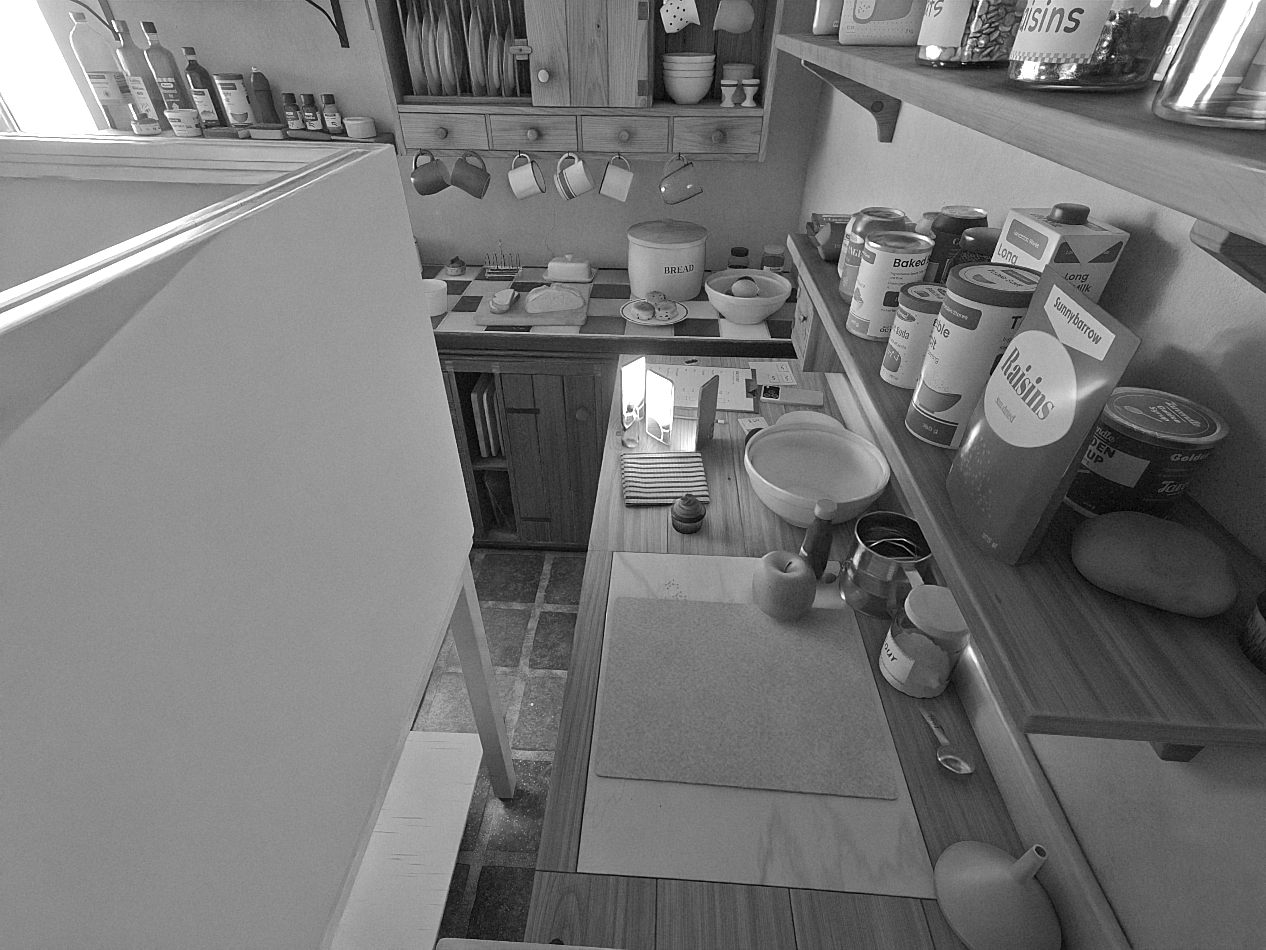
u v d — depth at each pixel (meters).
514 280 2.103
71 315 0.344
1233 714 0.360
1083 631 0.405
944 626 0.772
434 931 1.181
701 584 1.014
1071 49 0.367
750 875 0.676
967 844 0.689
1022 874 0.600
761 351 1.728
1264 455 0.461
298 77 1.925
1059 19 0.366
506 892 1.437
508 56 1.704
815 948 0.626
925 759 0.781
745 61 1.819
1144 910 0.559
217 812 0.472
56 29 1.898
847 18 0.845
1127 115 0.307
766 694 0.848
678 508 1.094
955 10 0.516
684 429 1.392
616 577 1.027
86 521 0.356
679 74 1.717
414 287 0.808
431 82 1.748
